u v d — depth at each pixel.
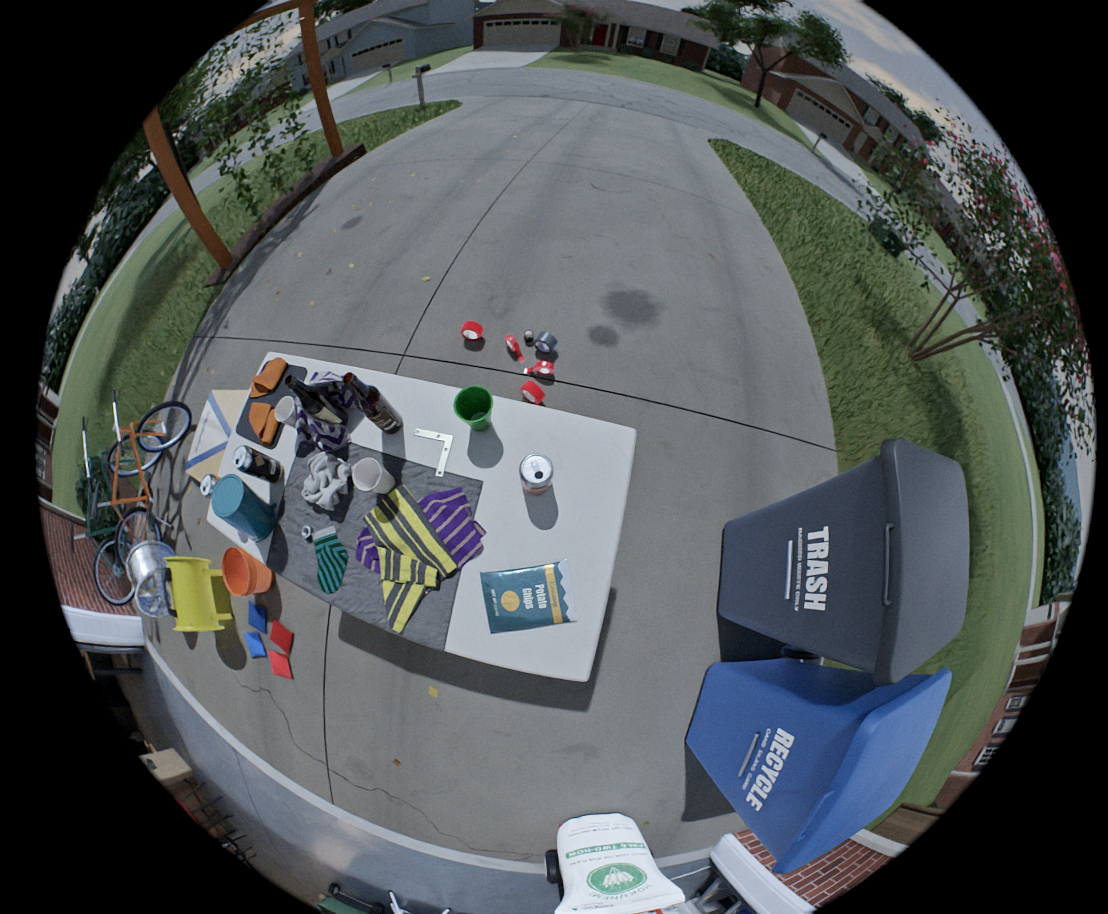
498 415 0.760
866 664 0.431
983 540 1.606
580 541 0.684
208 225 1.319
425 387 0.767
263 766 0.624
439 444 0.724
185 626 0.628
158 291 1.704
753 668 1.068
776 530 1.013
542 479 0.600
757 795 0.473
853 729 0.350
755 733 0.679
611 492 0.725
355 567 0.610
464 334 1.636
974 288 1.144
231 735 0.638
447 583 0.626
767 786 0.469
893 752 0.237
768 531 1.064
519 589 0.625
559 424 0.766
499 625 0.600
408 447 0.714
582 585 0.653
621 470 0.744
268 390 0.715
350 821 0.633
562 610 0.621
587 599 0.644
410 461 0.703
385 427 0.674
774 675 0.920
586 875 0.439
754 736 0.674
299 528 0.616
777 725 0.619
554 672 0.584
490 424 0.751
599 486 0.727
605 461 0.747
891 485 0.510
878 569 0.508
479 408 0.737
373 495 0.668
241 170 1.344
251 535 0.525
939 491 0.502
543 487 0.626
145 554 0.651
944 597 0.398
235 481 0.478
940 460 0.539
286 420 0.609
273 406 0.703
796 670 0.951
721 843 0.716
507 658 0.586
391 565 0.605
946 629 0.363
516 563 0.657
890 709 0.310
